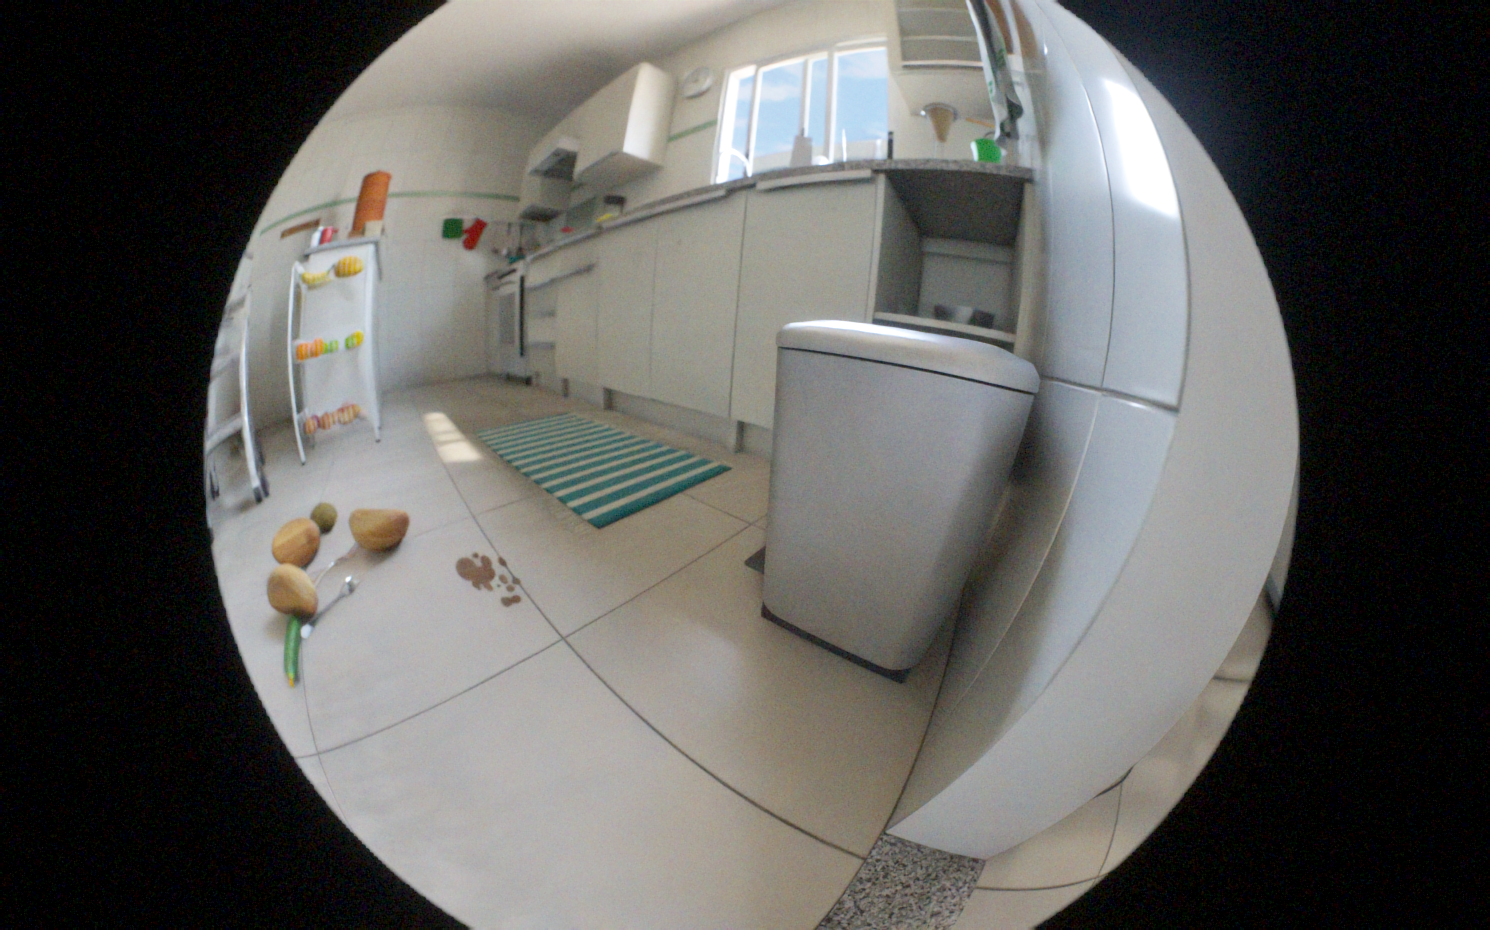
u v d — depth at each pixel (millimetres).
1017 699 145
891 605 354
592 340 1507
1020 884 90
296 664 144
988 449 263
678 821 221
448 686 289
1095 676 102
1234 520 51
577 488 833
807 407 354
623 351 1386
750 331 1016
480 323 2467
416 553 494
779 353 367
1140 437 102
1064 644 122
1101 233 148
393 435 1053
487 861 113
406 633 331
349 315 862
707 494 888
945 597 326
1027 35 127
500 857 125
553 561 569
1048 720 119
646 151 1577
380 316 1691
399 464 824
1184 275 55
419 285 1893
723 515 797
